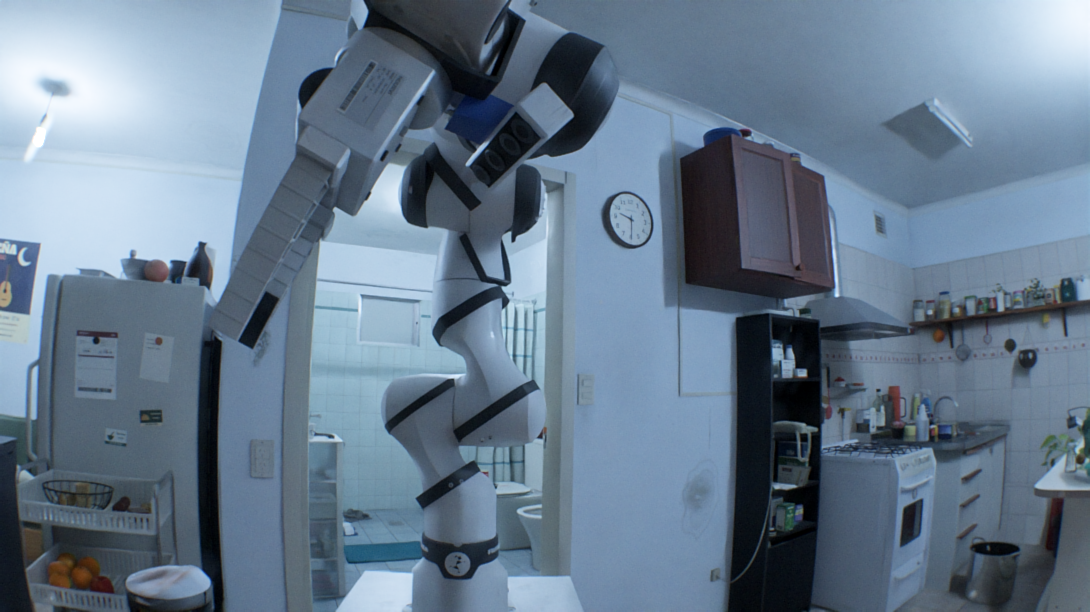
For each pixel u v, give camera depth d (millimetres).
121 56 1824
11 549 985
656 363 2245
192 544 1377
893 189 3319
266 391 1513
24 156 2488
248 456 1460
